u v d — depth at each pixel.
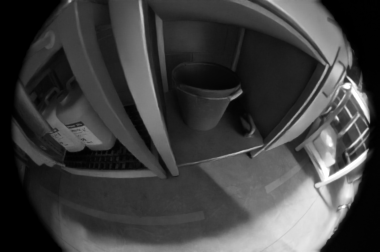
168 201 0.472
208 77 0.531
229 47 0.584
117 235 0.289
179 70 0.445
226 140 0.507
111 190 0.462
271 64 0.365
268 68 0.392
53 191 0.269
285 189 0.465
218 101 0.359
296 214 0.320
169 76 0.703
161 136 0.219
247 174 0.566
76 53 0.054
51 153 0.401
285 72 0.303
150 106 0.152
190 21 0.424
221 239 0.332
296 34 0.072
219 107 0.393
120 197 0.448
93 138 0.399
